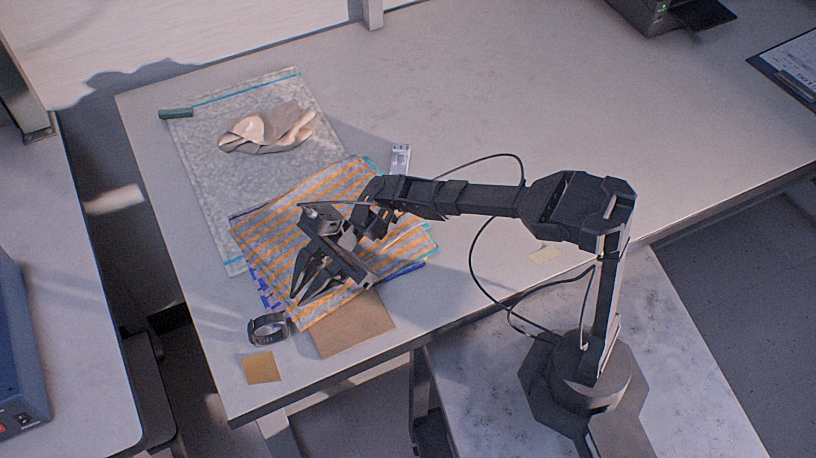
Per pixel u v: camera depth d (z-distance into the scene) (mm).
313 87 1406
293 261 1112
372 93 1397
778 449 1885
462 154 1301
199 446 1880
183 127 1331
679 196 1244
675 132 1339
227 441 1888
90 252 1163
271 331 1078
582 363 1016
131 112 1361
